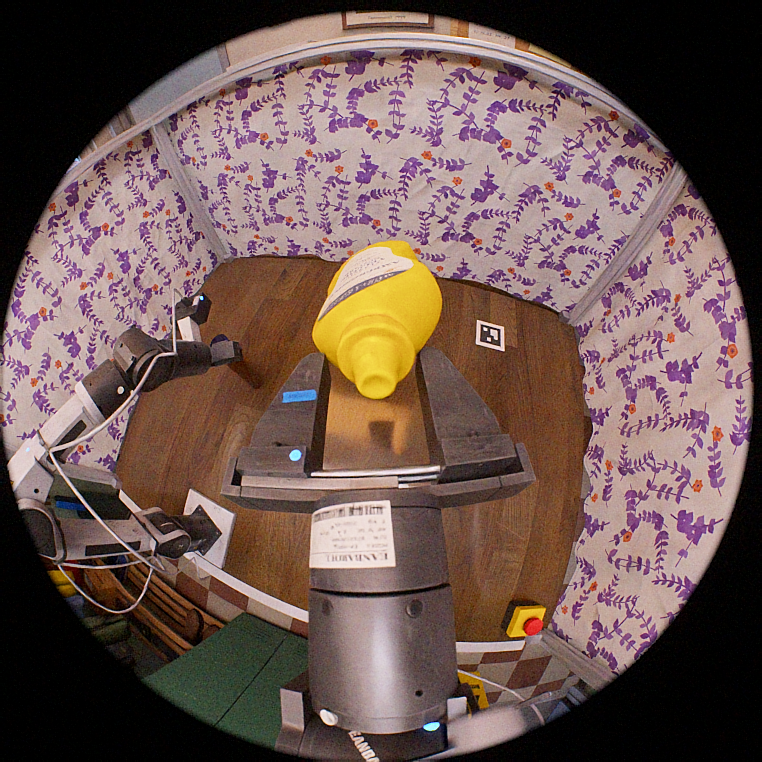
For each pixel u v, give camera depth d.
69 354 0.300
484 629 0.331
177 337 0.641
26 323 0.155
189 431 0.521
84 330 0.335
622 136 0.139
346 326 0.128
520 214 0.428
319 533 0.081
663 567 0.141
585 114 0.151
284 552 0.418
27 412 0.181
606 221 0.326
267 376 0.571
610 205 0.287
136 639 0.464
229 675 0.417
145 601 0.811
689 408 0.193
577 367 0.557
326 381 0.159
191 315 0.312
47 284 0.189
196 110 0.244
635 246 0.302
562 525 0.408
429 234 0.555
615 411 0.411
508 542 0.409
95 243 0.286
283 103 0.279
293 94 0.256
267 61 0.157
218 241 0.688
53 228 0.146
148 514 0.290
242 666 0.502
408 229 0.558
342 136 0.354
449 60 0.157
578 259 0.456
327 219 0.577
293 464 0.101
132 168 0.269
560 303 0.604
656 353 0.282
